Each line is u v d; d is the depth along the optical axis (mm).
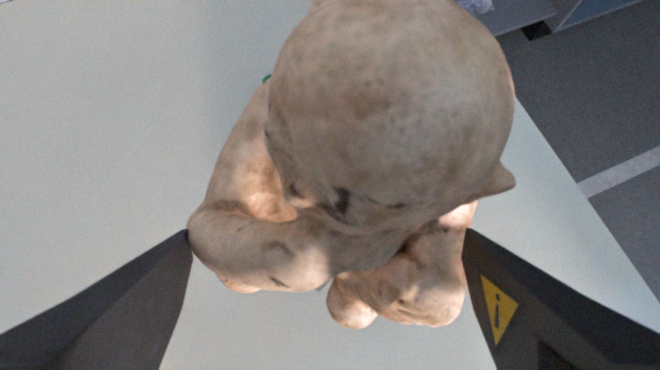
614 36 1520
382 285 131
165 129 363
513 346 99
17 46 379
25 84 367
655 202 1309
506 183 84
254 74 388
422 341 320
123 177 346
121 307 91
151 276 102
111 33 391
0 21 386
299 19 412
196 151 358
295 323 318
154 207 339
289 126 74
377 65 66
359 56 67
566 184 374
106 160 349
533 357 92
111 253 325
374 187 72
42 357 73
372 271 137
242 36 400
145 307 100
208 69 386
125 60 382
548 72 1444
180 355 305
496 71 73
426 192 73
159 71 381
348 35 69
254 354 308
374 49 67
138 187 344
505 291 100
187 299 318
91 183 342
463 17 73
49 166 344
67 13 394
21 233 325
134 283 96
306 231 90
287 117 74
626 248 1251
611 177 1326
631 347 74
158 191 344
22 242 323
